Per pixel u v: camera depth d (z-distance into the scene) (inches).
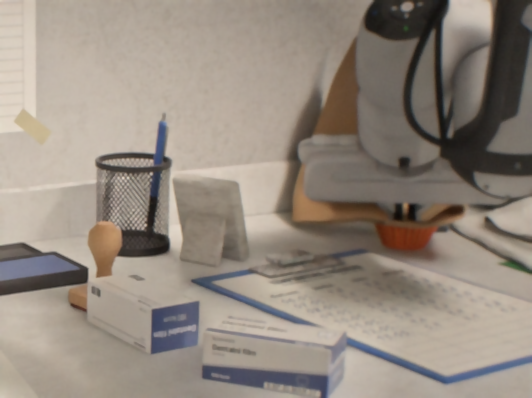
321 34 60.55
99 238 46.57
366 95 46.37
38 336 44.35
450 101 46.43
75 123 56.60
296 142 61.54
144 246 53.79
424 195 51.49
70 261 51.44
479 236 55.63
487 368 40.71
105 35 56.10
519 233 55.23
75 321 45.88
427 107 45.71
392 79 44.60
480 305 46.72
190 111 58.78
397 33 43.36
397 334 43.73
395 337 43.44
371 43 44.17
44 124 56.02
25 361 41.99
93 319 45.33
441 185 50.75
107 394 39.16
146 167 52.80
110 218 53.80
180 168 59.33
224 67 58.90
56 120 56.20
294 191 59.81
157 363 41.71
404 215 53.50
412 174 49.93
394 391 39.22
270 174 60.55
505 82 39.98
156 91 57.81
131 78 57.14
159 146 54.47
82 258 53.82
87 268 50.17
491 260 53.06
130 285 44.60
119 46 56.51
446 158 43.52
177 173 58.65
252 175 60.16
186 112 58.70
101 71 56.47
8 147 55.61
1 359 42.15
